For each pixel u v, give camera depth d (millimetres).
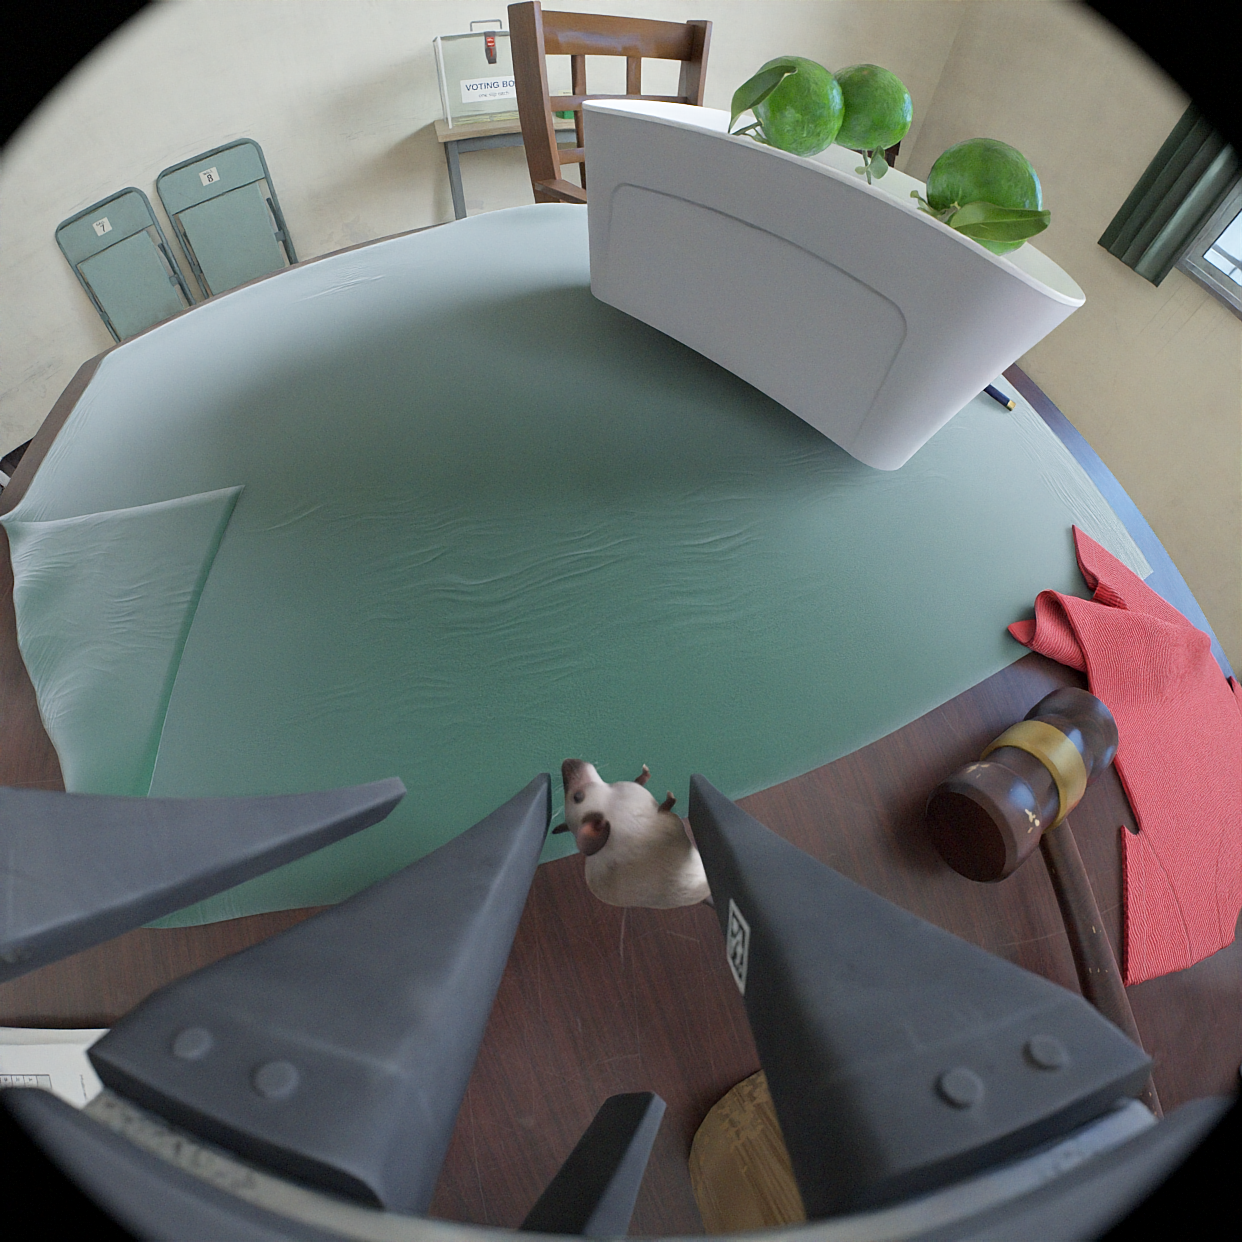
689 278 215
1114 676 185
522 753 172
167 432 250
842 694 187
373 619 192
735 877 77
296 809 64
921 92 1145
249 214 1043
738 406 263
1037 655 202
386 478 227
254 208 1035
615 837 118
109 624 178
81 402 281
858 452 222
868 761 176
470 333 290
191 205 918
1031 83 778
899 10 819
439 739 172
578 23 511
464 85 800
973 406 297
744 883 74
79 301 950
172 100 618
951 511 240
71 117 479
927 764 175
